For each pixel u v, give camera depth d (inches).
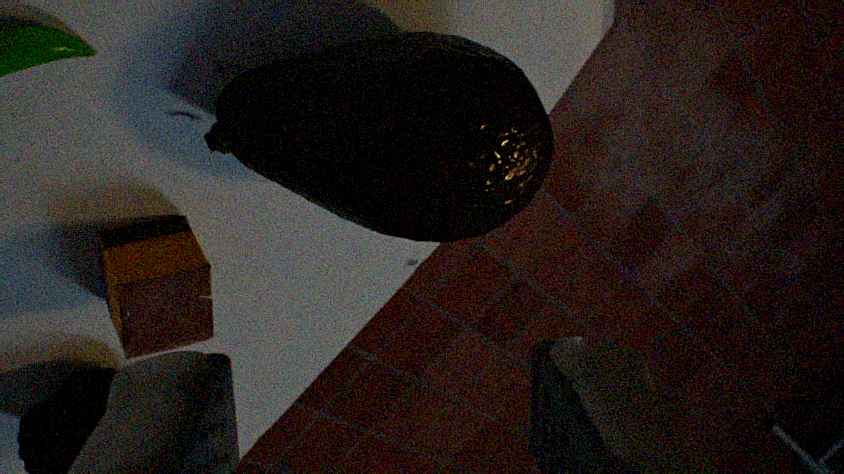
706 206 81.06
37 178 10.28
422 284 67.46
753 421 117.91
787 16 70.47
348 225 13.22
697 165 76.45
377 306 14.63
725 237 86.01
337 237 13.25
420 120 9.72
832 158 87.32
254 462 70.09
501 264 70.91
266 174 10.40
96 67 9.85
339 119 9.78
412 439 79.43
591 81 63.58
